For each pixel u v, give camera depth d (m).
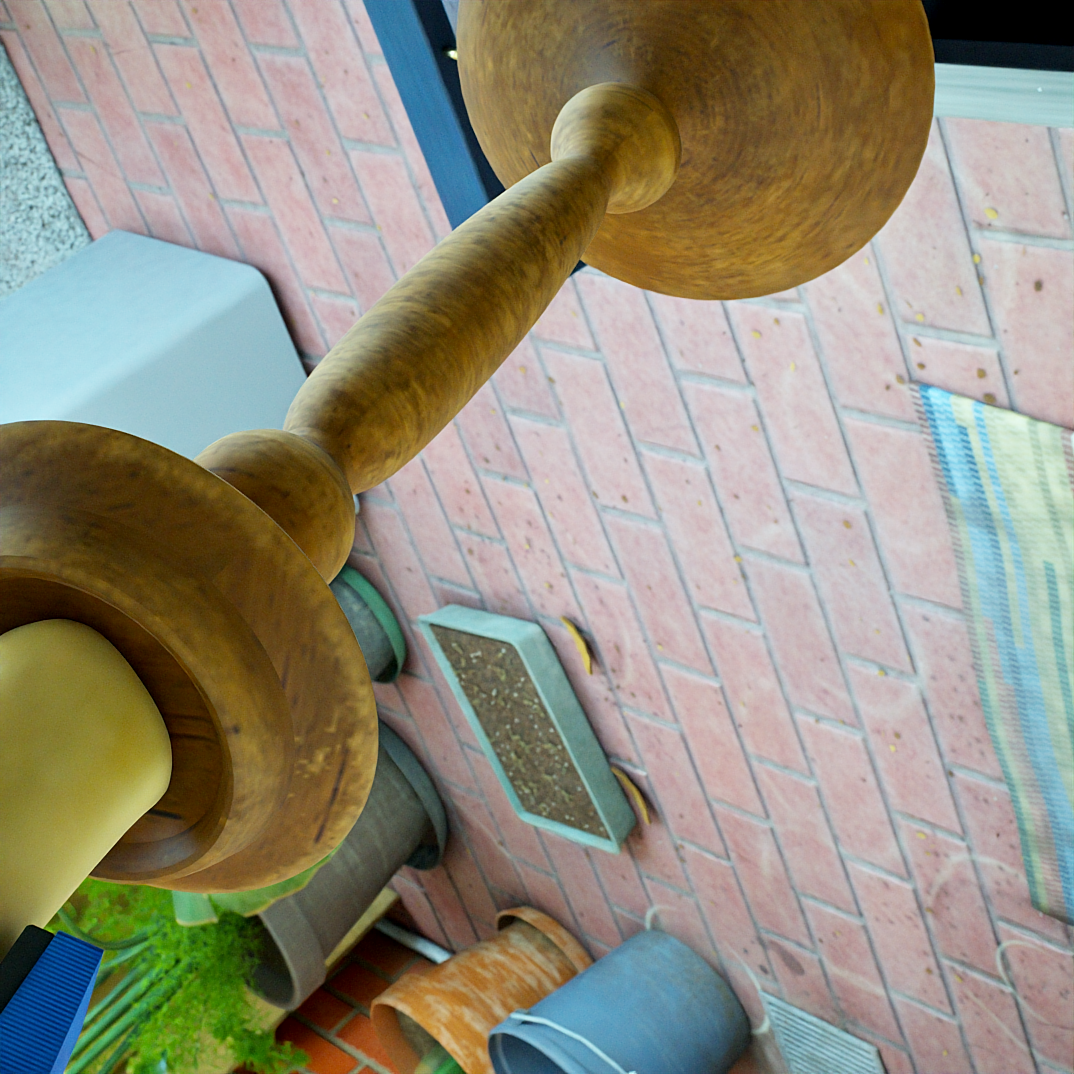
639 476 2.385
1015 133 1.702
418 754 3.289
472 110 0.285
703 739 2.623
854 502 2.134
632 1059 2.871
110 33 2.678
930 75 0.262
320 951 3.189
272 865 0.170
